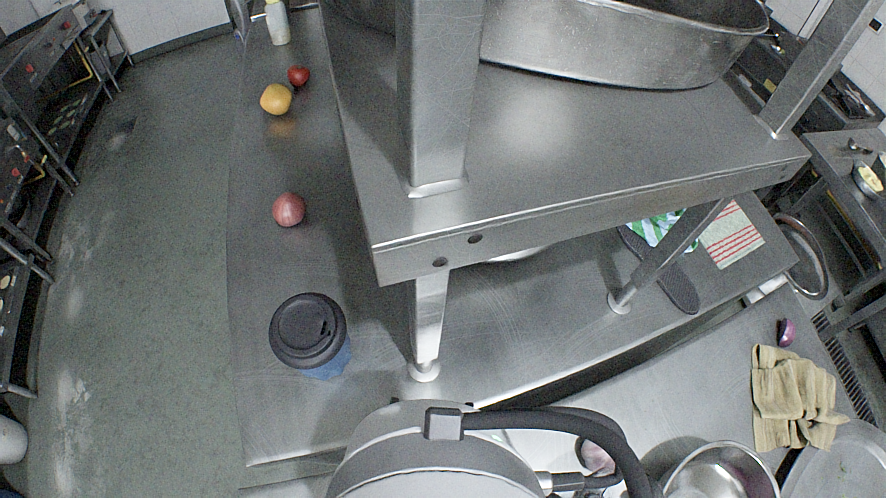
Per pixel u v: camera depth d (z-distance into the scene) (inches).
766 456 16.52
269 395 19.00
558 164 8.17
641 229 25.86
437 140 6.46
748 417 17.87
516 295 23.22
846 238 74.88
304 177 27.13
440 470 3.59
